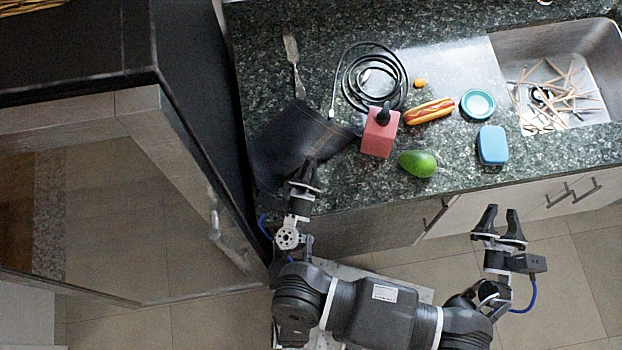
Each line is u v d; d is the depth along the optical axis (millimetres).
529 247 2100
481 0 1445
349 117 1314
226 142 1074
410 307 818
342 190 1242
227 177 993
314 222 1397
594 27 1497
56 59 553
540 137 1287
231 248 989
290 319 880
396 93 1326
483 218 1051
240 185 1213
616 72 1473
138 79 562
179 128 613
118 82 561
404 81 1351
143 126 564
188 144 653
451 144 1283
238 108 1527
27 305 1765
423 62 1372
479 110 1310
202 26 995
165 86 587
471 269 2070
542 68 1592
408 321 810
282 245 1069
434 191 1238
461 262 2081
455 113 1315
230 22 1388
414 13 1431
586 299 2020
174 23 696
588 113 1533
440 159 1268
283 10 1379
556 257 2083
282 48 1394
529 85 1570
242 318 2011
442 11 1432
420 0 1442
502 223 1953
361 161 1269
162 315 2019
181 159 668
